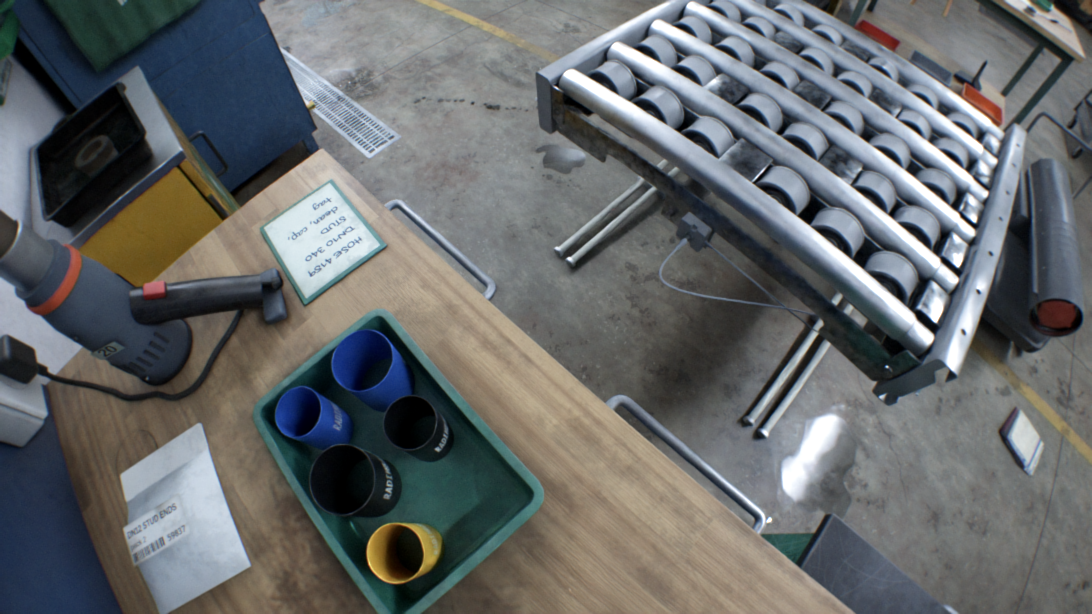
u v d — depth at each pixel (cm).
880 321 64.3
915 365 61.0
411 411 32.1
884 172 76.9
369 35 235.5
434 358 37.4
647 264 154.9
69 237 50.3
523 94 201.5
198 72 121.0
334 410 31.0
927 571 99.6
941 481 113.0
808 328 142.0
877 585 39.1
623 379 134.8
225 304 35.3
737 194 75.0
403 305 39.8
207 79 125.1
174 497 27.6
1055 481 106.6
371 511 27.5
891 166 76.1
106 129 62.6
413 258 42.3
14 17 61.0
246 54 130.7
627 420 128.6
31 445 27.6
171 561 25.7
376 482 26.7
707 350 139.0
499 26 234.6
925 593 37.7
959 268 66.1
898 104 87.7
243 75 134.9
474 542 29.9
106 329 27.8
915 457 117.9
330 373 34.5
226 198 87.3
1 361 23.8
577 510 31.4
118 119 63.8
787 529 110.9
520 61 215.7
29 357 26.8
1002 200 68.9
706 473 37.3
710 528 30.3
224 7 113.9
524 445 33.8
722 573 28.6
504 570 29.2
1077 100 248.8
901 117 85.7
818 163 76.8
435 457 31.6
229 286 35.4
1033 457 111.3
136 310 30.3
